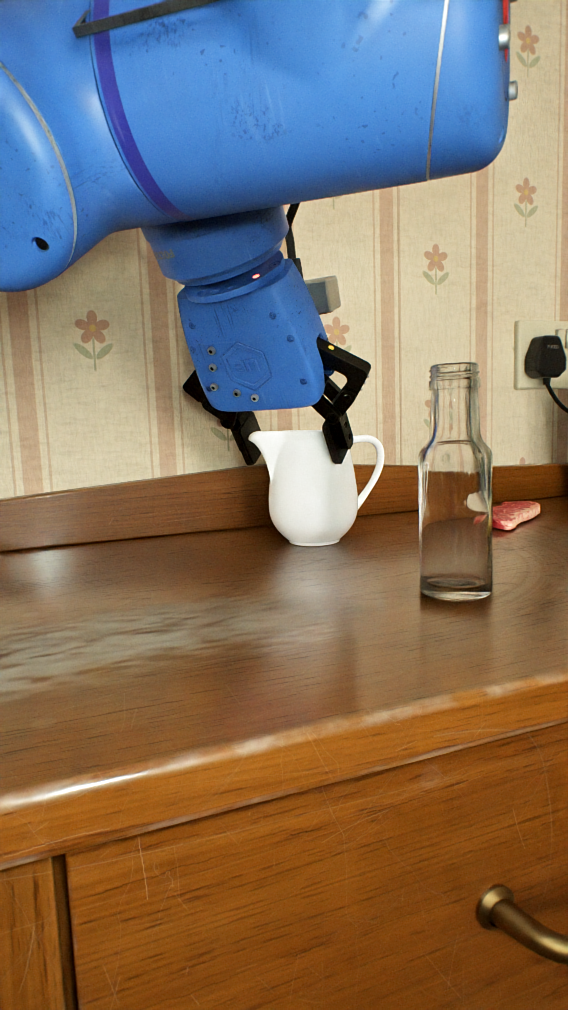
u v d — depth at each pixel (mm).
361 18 206
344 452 544
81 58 242
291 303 447
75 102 244
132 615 384
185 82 233
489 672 282
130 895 232
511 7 769
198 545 591
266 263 457
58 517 605
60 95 241
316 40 211
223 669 296
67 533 610
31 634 355
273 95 227
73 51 242
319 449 545
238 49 222
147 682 284
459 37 202
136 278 647
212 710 254
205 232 402
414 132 227
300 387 481
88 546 606
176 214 288
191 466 689
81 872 225
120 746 229
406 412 778
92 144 252
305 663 300
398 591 415
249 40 219
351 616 367
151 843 233
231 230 405
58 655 320
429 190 756
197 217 295
